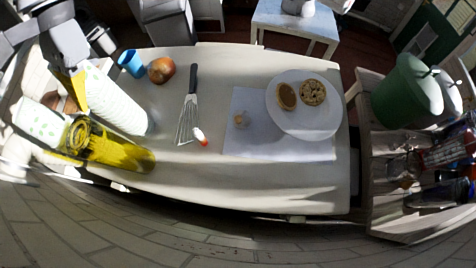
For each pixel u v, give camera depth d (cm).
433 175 36.6
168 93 50.3
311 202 39.5
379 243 29.0
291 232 50.1
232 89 50.4
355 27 190.5
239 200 40.0
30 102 14.0
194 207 83.1
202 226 46.6
